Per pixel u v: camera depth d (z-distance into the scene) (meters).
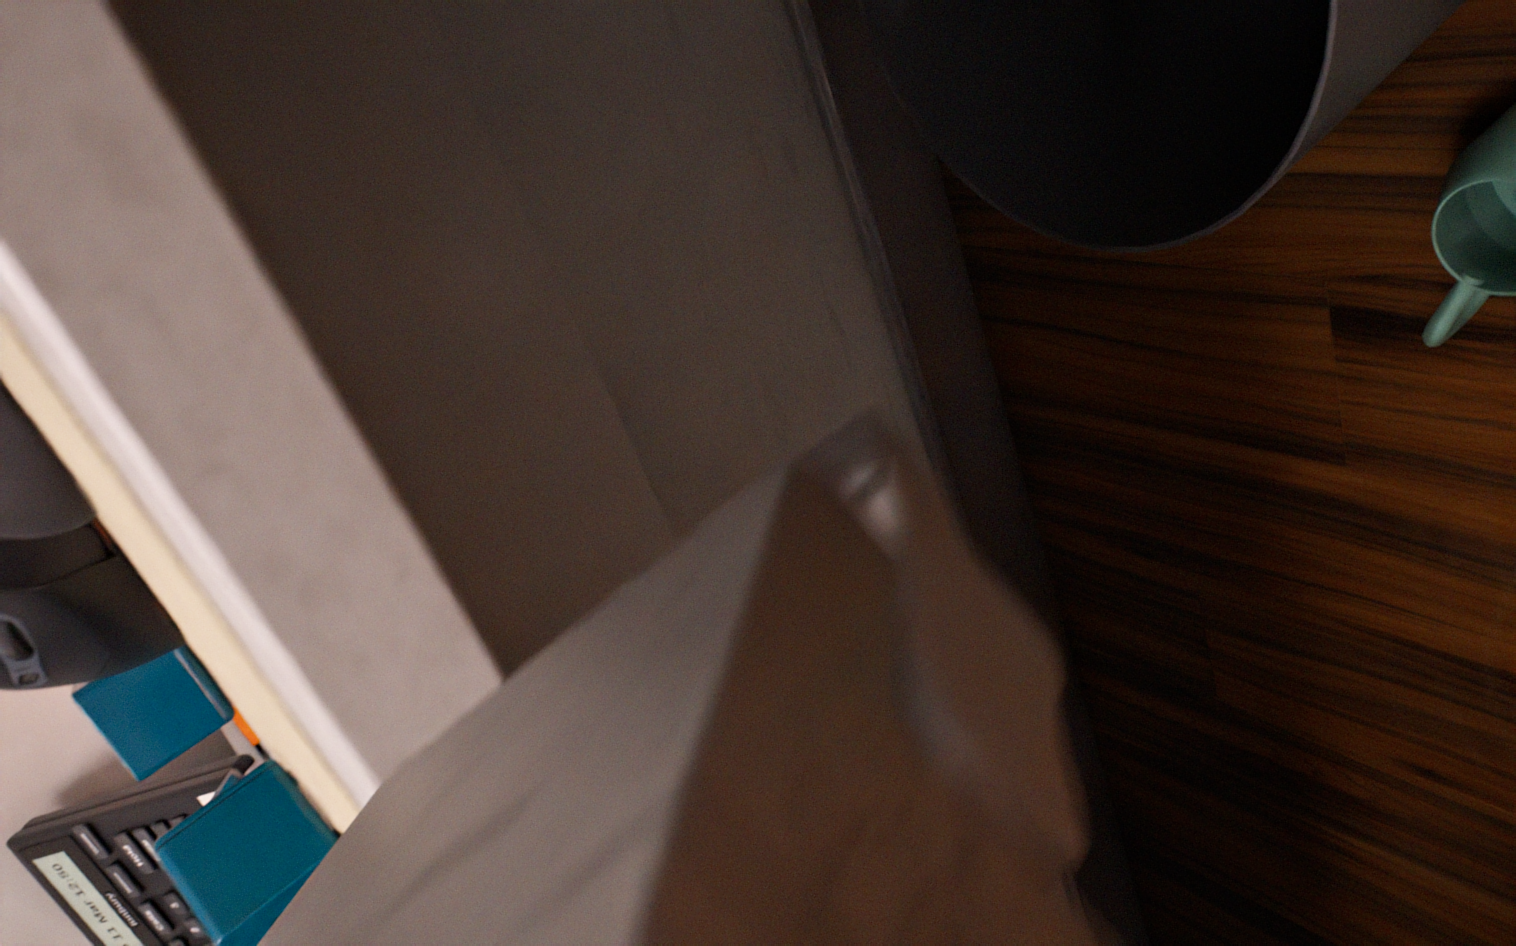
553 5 0.871
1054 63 0.696
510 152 0.877
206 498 0.151
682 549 0.052
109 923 0.770
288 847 0.387
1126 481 1.159
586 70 0.897
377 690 0.171
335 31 0.732
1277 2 0.732
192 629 0.332
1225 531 1.097
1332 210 0.840
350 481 0.161
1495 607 0.926
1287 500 1.021
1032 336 1.142
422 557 0.170
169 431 0.147
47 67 0.131
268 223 0.735
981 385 1.206
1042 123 0.681
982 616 0.059
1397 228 0.813
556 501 0.897
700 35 0.945
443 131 0.784
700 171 0.974
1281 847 1.307
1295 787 1.231
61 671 0.423
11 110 0.130
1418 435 0.891
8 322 0.171
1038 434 1.217
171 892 0.737
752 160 1.000
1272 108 0.659
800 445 1.101
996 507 1.262
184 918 0.749
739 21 0.963
